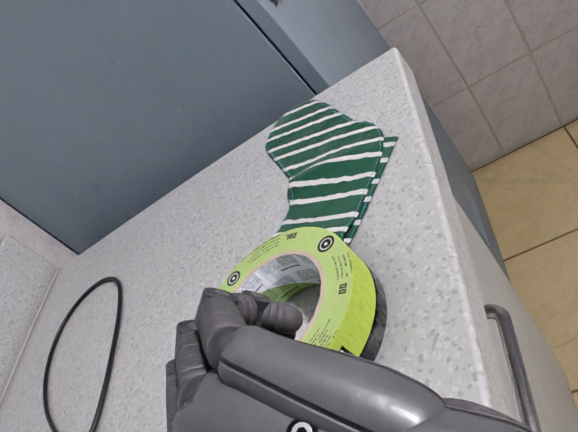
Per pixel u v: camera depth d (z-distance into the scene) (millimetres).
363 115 419
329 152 408
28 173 687
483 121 1421
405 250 290
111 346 453
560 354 1020
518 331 588
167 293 454
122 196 710
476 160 1526
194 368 153
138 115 608
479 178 1520
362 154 372
